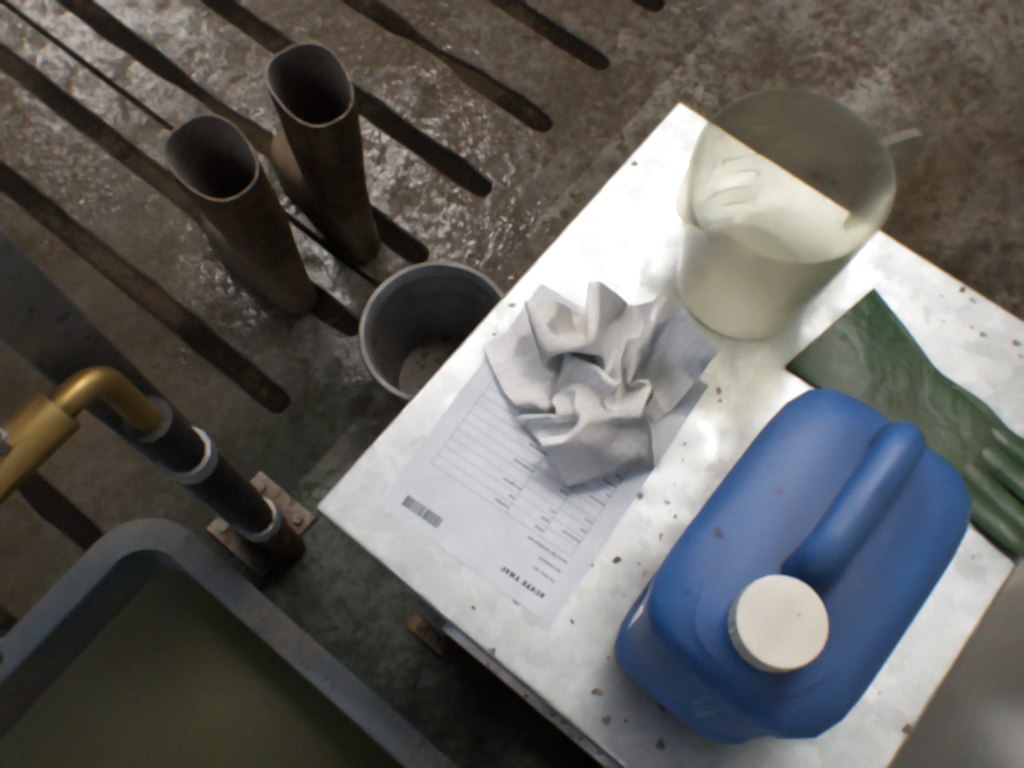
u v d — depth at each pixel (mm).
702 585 527
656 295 859
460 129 1796
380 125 1809
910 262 869
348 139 1407
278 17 1886
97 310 1672
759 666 482
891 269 867
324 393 1618
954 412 816
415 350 1638
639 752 729
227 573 1345
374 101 1826
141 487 1563
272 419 1602
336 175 1469
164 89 1829
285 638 1315
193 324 1670
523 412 820
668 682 640
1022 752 827
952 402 819
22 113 1811
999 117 1799
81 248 1722
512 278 1690
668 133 917
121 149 1793
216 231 1629
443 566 777
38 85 1842
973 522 788
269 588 1507
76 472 1572
